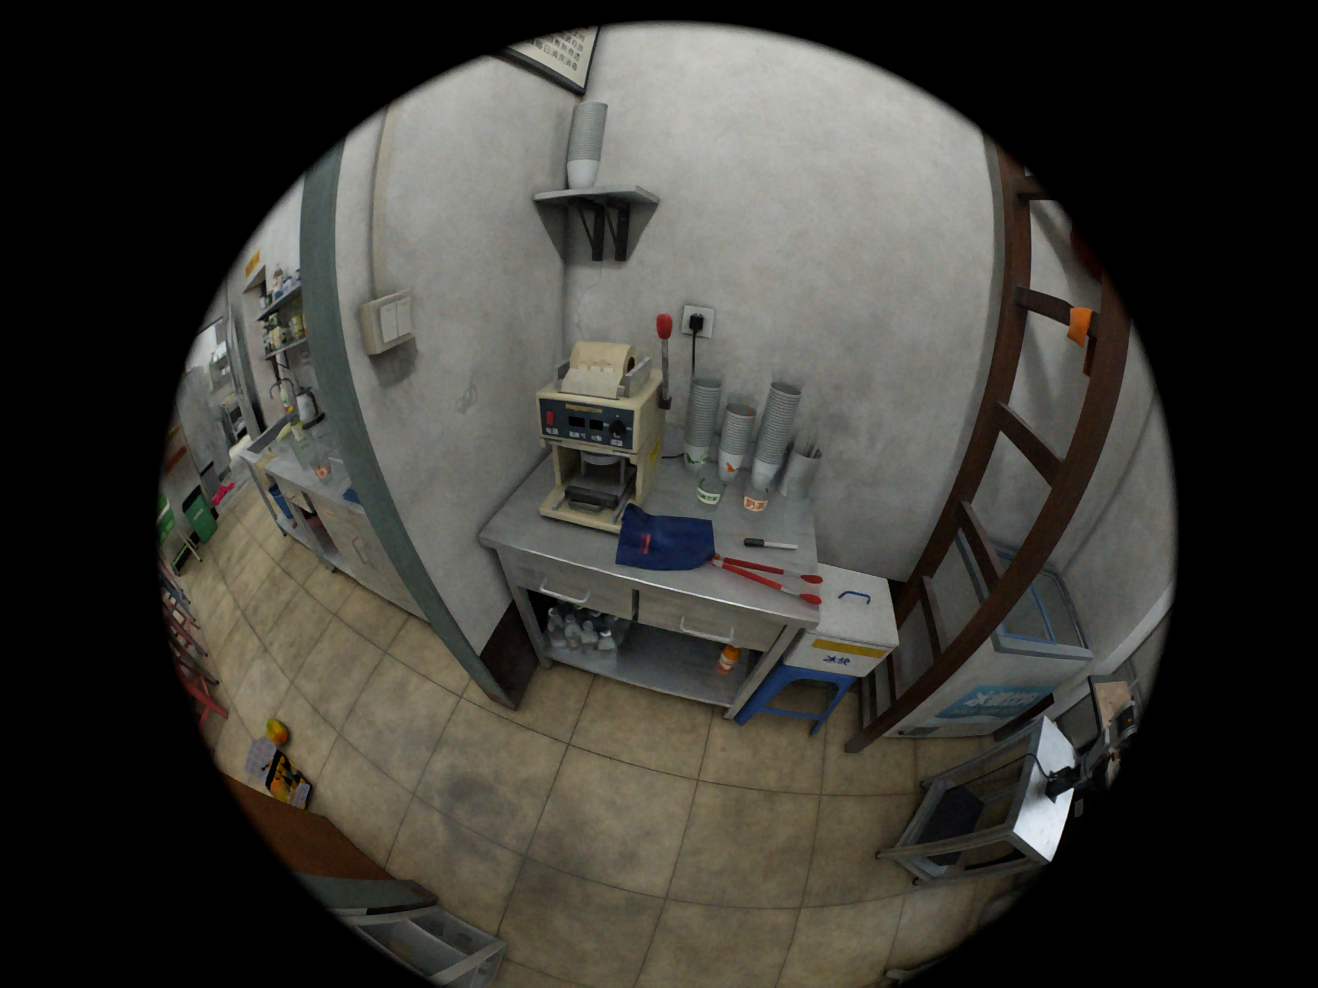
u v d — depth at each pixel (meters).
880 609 0.940
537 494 0.966
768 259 0.726
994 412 0.561
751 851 0.902
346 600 1.428
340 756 0.852
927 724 1.052
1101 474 0.641
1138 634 0.407
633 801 1.037
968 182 0.337
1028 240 0.262
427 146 0.225
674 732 1.256
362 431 0.420
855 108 0.313
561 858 0.833
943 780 0.910
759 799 1.060
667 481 1.060
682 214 0.687
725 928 0.657
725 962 0.533
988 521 1.003
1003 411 0.523
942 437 0.890
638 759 1.163
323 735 0.882
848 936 0.547
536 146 0.448
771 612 0.750
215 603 1.009
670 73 0.343
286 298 0.795
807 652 0.957
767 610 0.752
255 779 0.485
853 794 1.047
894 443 0.962
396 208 0.272
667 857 0.882
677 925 0.669
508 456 0.905
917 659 1.110
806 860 0.855
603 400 0.692
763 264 0.739
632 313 0.913
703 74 0.336
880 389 0.871
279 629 1.151
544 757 1.118
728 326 0.882
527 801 0.977
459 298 0.528
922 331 0.715
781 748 1.218
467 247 0.475
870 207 0.536
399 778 0.896
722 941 0.611
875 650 0.887
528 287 0.726
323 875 0.250
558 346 0.982
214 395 2.001
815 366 0.891
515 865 0.775
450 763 1.013
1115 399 0.186
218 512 1.620
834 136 0.413
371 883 0.379
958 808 0.732
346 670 1.155
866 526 1.189
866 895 0.686
